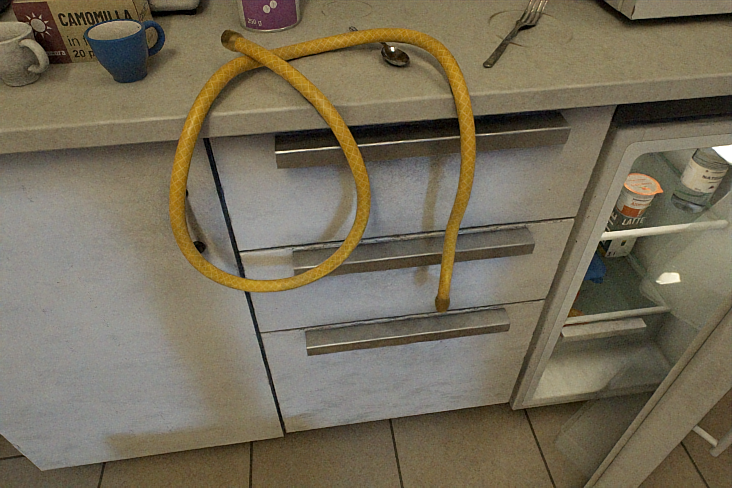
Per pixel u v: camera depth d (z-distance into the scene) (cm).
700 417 68.6
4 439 120.6
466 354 98.3
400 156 59.8
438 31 67.4
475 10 72.6
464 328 86.4
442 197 69.7
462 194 58.5
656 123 69.4
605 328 118.1
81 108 53.6
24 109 53.5
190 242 56.9
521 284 85.6
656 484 112.3
